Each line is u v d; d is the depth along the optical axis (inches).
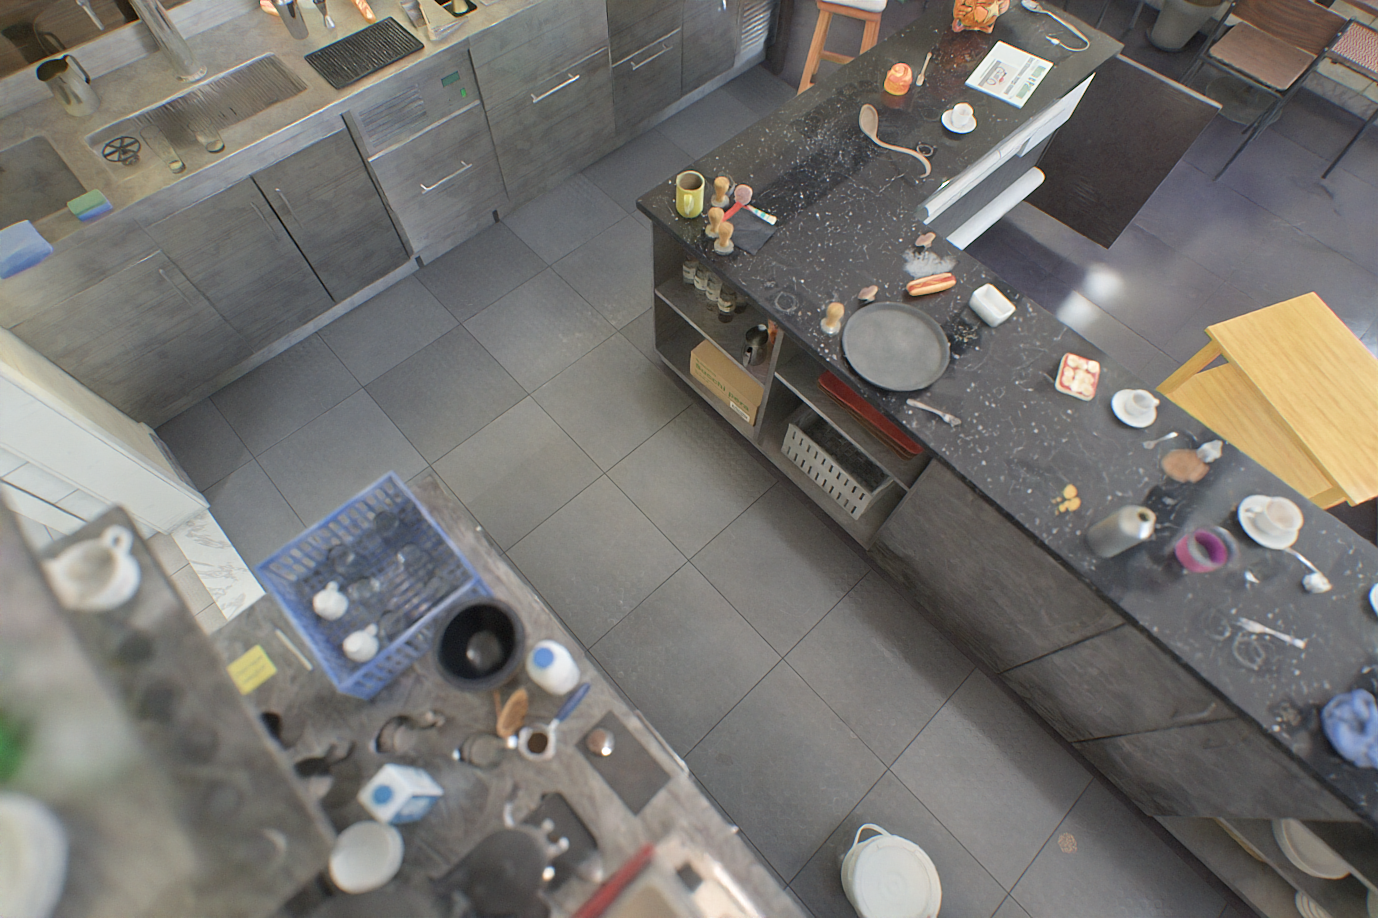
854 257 83.26
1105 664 74.31
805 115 93.89
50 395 80.30
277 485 108.17
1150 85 106.77
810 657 98.89
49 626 30.17
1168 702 70.28
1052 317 80.13
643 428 114.21
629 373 118.76
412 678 61.42
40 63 89.17
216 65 95.74
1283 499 67.80
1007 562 76.22
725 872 51.07
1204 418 97.52
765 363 96.69
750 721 94.96
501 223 132.65
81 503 91.97
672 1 122.43
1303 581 66.93
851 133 92.59
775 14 143.77
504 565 66.08
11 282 81.96
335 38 98.88
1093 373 76.14
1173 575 66.98
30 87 90.03
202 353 105.51
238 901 35.99
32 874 24.96
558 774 58.39
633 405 116.04
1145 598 65.91
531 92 114.80
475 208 123.65
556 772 58.45
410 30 100.08
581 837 55.86
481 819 56.79
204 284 98.39
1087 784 92.66
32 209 93.81
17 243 80.73
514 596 64.82
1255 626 64.89
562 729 59.92
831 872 87.46
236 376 115.83
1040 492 70.43
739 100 149.61
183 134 90.04
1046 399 75.27
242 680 60.73
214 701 40.15
